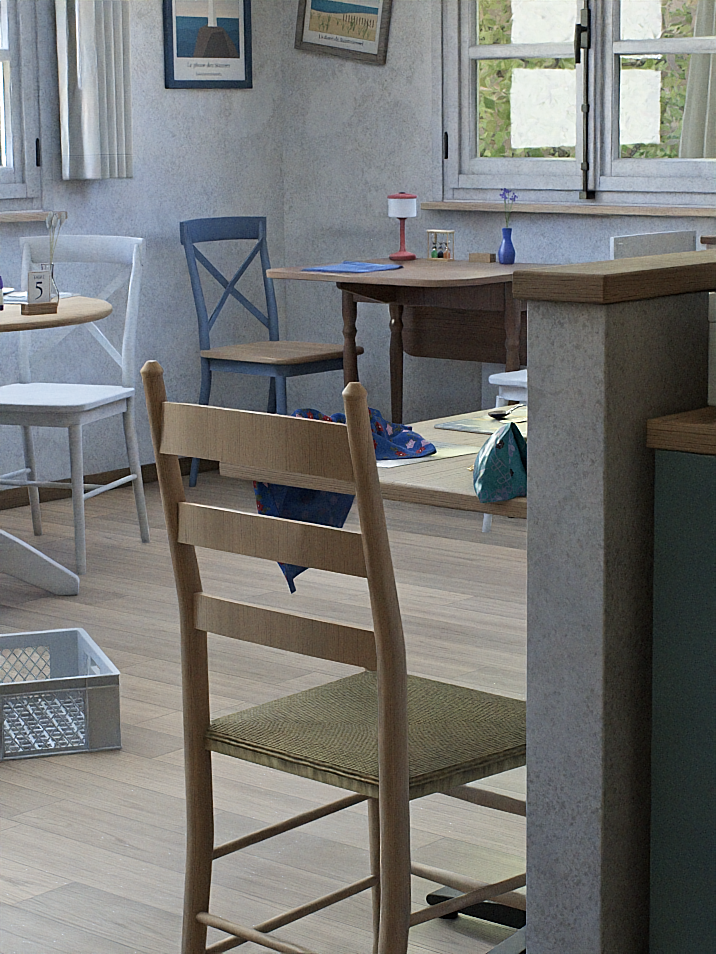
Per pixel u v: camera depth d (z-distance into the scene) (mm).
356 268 6492
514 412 3373
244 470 2955
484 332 6833
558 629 2251
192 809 2734
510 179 6880
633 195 6602
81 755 4132
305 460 2432
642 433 2230
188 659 2700
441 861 3526
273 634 2563
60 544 6158
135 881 3451
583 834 2266
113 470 7043
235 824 3721
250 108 7371
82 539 5748
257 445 2476
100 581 5665
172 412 2589
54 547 6117
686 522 2177
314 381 7566
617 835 2272
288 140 7493
